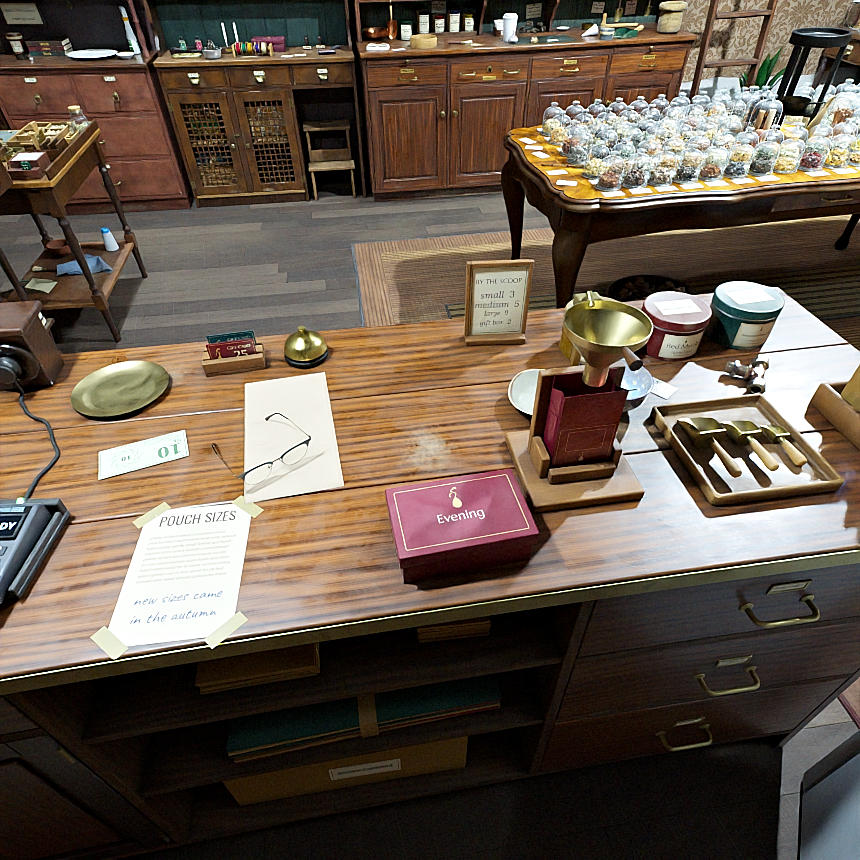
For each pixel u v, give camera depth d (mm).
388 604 726
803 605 928
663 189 2154
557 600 754
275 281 3271
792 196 2258
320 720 1051
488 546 725
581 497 830
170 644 692
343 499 856
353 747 1073
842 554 786
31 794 945
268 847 1311
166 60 3509
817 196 2276
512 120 3872
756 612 920
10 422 993
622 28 3746
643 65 3746
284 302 3097
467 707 1083
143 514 842
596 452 843
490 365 1102
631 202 2101
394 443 944
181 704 890
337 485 876
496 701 1087
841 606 951
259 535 809
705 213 2239
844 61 4206
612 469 847
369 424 980
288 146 4229
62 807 1001
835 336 1158
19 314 1005
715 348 1134
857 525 813
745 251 3456
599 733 1192
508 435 930
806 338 1155
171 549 793
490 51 3559
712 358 1112
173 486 880
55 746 845
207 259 3479
